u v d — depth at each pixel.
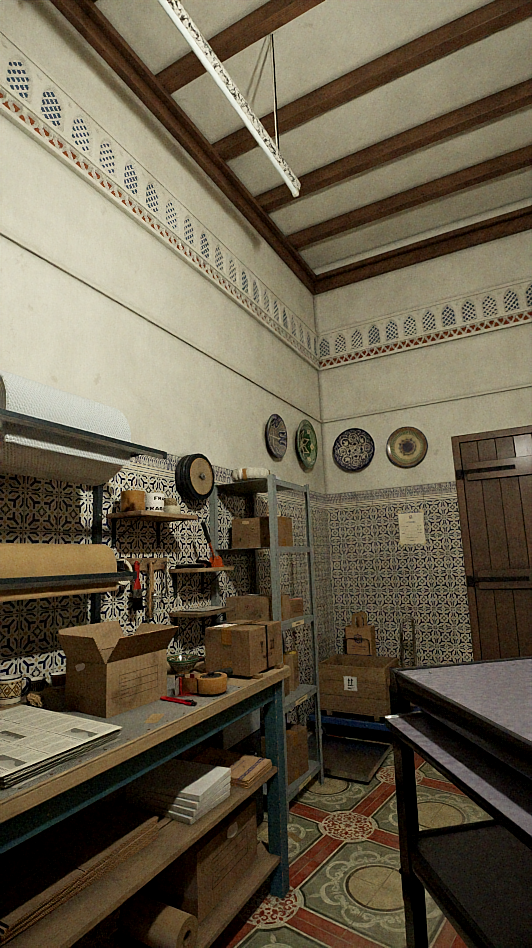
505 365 3.895
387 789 2.647
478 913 0.832
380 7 2.496
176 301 2.791
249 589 3.114
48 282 1.997
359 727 3.309
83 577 1.666
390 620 4.067
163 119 2.828
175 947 1.310
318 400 4.660
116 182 2.398
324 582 4.236
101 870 1.230
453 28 2.555
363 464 4.308
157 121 2.824
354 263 4.628
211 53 1.881
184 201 2.986
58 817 1.039
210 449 2.924
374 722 3.278
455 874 0.945
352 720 3.341
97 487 2.062
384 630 4.079
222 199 3.429
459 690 0.961
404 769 1.124
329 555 4.416
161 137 2.842
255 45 2.686
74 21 2.252
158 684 1.585
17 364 1.826
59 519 1.906
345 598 4.288
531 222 3.908
